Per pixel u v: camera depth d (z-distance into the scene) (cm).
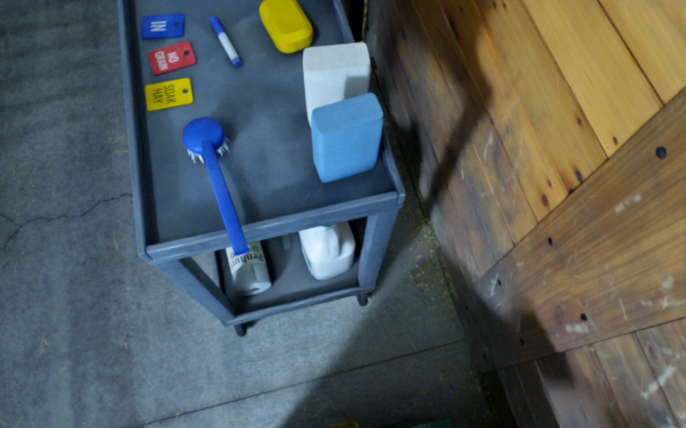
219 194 75.6
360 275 129.5
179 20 99.2
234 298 137.6
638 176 63.8
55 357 148.3
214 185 76.5
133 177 80.7
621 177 67.1
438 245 164.9
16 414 141.6
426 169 161.1
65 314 153.7
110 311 154.3
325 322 154.0
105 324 152.6
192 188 83.9
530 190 96.6
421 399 145.1
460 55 115.2
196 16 100.1
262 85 93.2
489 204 117.4
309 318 154.5
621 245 70.2
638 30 61.0
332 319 154.5
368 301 157.0
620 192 67.9
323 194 83.9
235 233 72.6
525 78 89.3
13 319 152.8
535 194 95.0
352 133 72.1
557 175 86.4
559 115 81.4
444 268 161.9
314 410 143.4
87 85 190.3
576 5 71.3
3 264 160.1
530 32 84.5
